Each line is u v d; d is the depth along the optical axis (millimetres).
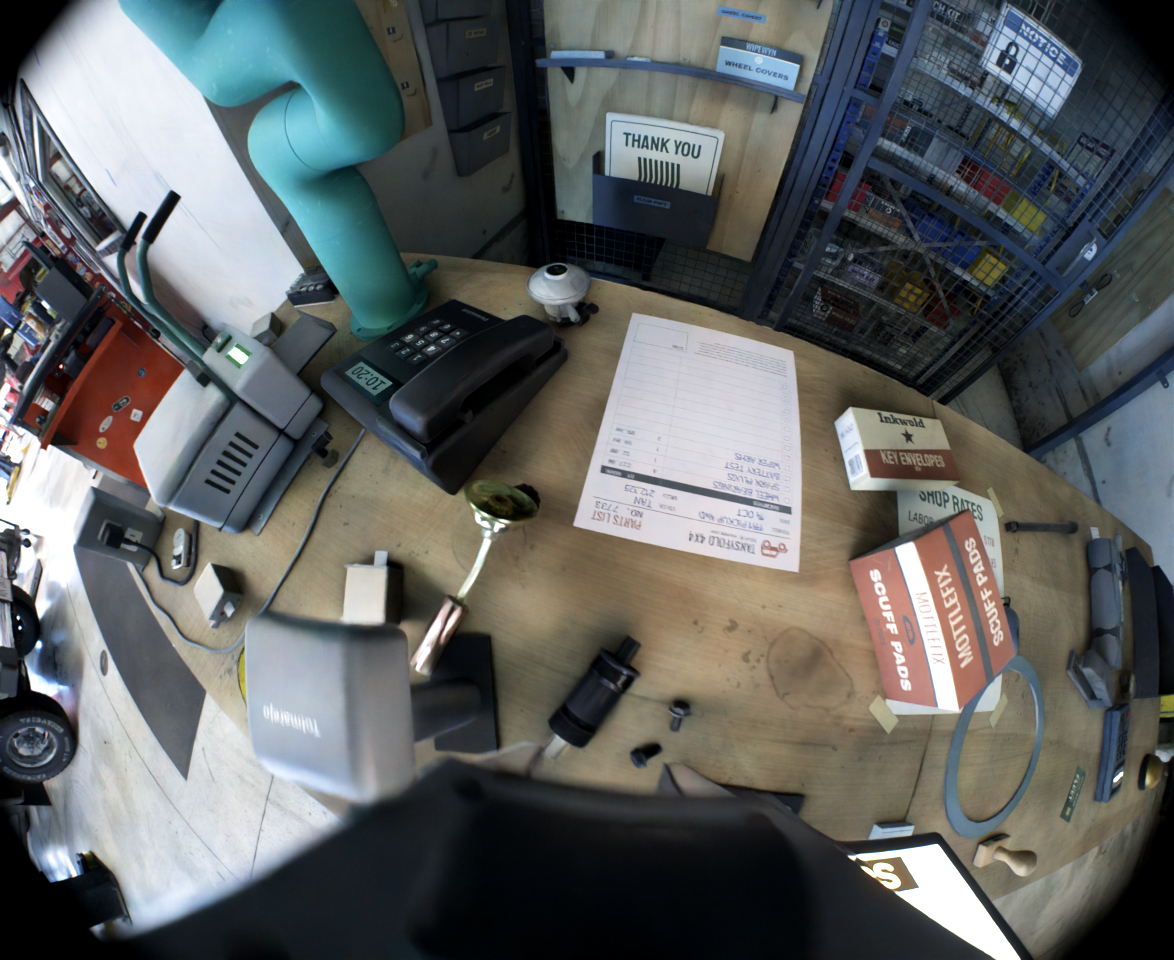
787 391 376
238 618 250
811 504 317
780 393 375
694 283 1871
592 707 216
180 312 1342
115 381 775
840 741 215
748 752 220
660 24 624
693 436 349
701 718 236
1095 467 830
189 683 832
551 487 325
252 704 80
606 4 594
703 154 967
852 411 325
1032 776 136
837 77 584
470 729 227
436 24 518
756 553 297
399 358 326
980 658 161
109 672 703
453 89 685
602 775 216
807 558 293
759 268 1362
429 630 242
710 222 1182
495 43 685
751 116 814
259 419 280
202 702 810
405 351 329
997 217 1615
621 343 403
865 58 516
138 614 914
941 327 1082
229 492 262
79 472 1272
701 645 264
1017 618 201
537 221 1519
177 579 257
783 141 846
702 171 1026
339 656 93
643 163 1072
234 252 621
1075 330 982
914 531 272
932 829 148
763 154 917
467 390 273
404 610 272
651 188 1138
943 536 208
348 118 168
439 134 802
